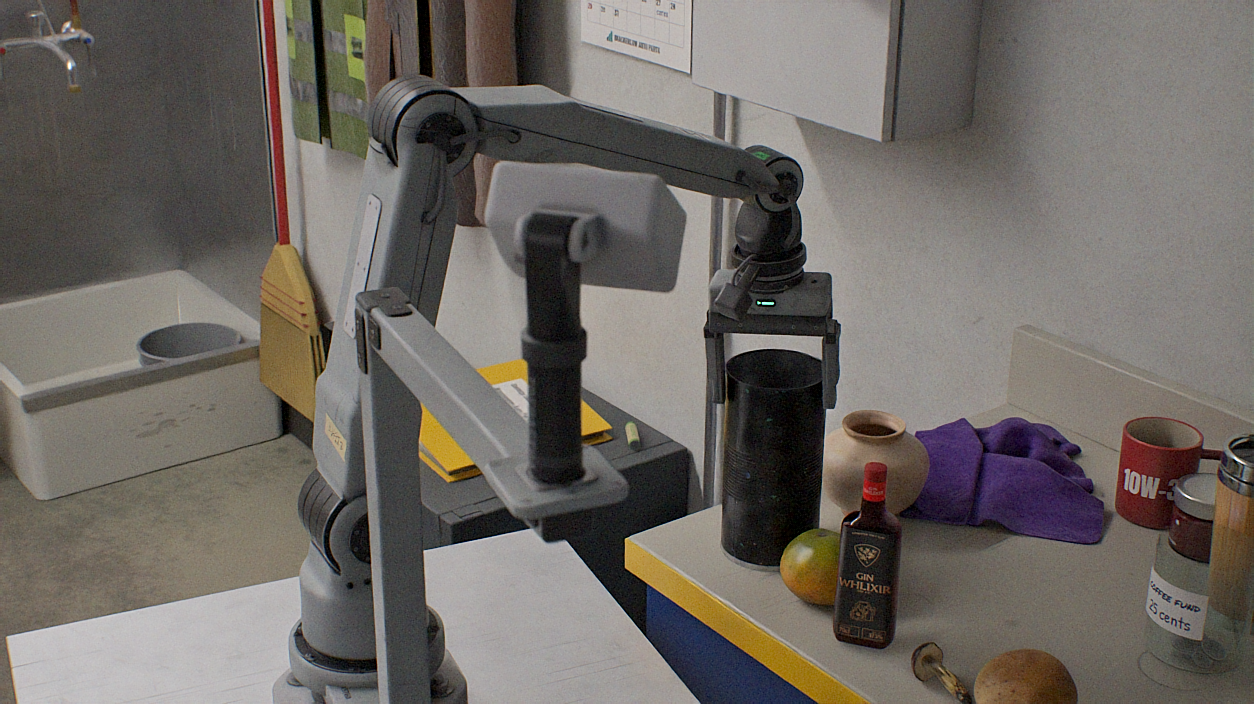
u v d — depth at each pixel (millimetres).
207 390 3822
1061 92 1870
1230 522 1503
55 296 4151
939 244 2080
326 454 1389
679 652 1710
